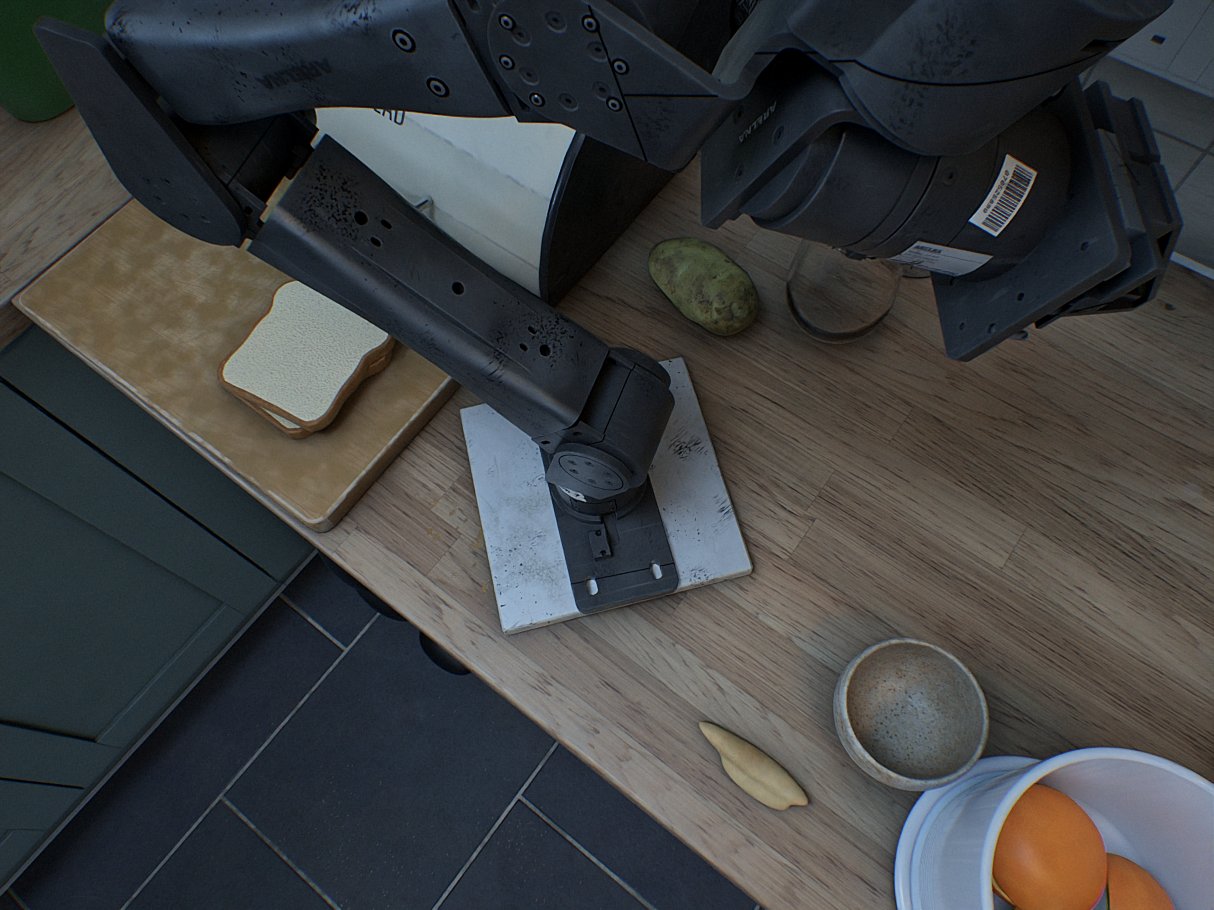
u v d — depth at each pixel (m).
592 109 0.268
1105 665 0.594
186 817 1.443
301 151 0.442
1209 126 0.634
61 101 0.853
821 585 0.627
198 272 0.746
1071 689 0.589
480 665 0.615
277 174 0.434
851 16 0.223
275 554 1.393
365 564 0.651
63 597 1.072
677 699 0.598
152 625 1.247
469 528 0.659
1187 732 0.574
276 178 0.435
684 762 0.581
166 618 1.265
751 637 0.614
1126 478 0.650
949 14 0.208
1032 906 0.470
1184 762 0.567
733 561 0.623
